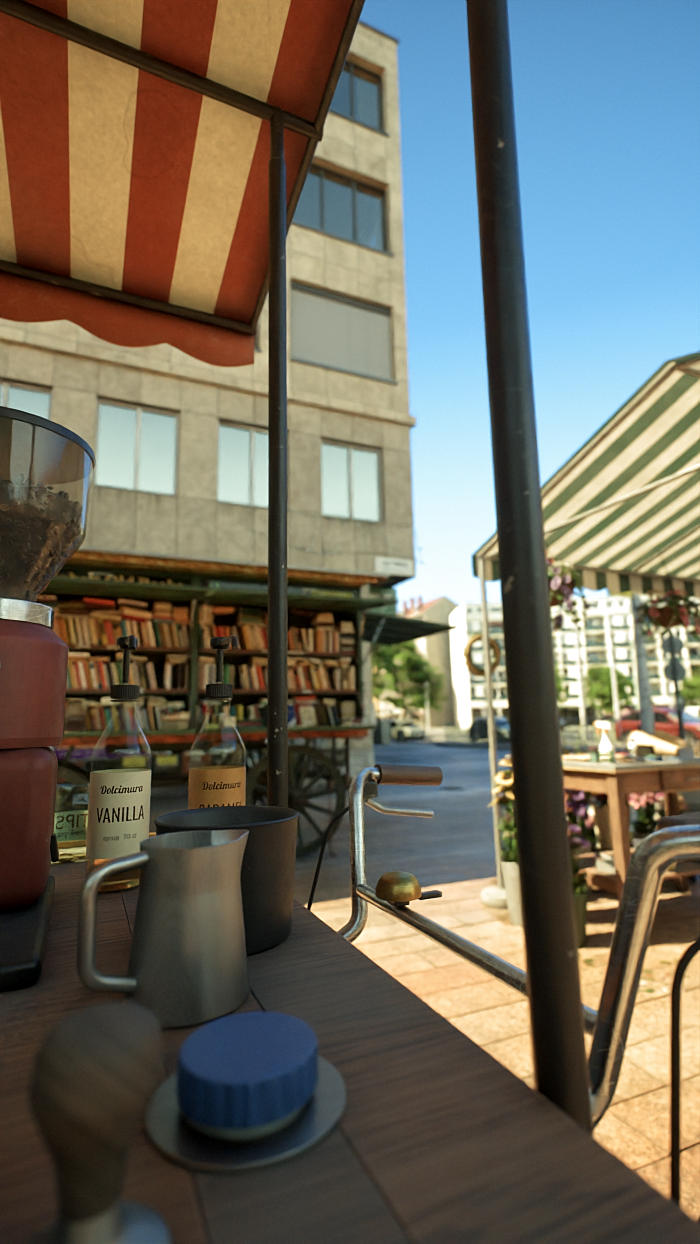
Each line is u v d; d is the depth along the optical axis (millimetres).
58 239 1219
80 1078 211
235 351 1433
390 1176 272
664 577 4870
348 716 5614
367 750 11474
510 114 438
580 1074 332
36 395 10312
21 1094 340
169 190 1144
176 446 11093
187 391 11228
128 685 804
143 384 10917
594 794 4222
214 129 1057
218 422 11500
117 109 1016
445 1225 246
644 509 3925
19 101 998
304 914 642
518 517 385
